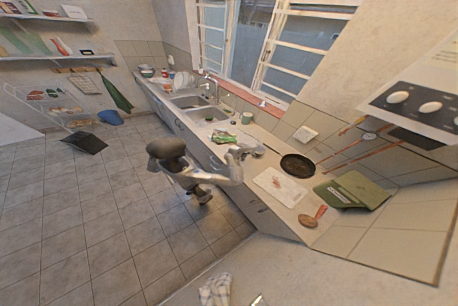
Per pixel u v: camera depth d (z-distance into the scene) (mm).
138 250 1162
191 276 1078
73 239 1175
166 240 1229
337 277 390
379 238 428
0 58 1220
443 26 378
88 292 972
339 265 426
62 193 1437
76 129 2144
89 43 1528
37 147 1831
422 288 267
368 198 575
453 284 249
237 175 545
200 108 1355
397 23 430
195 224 1342
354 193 586
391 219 478
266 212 836
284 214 685
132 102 2315
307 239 615
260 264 697
